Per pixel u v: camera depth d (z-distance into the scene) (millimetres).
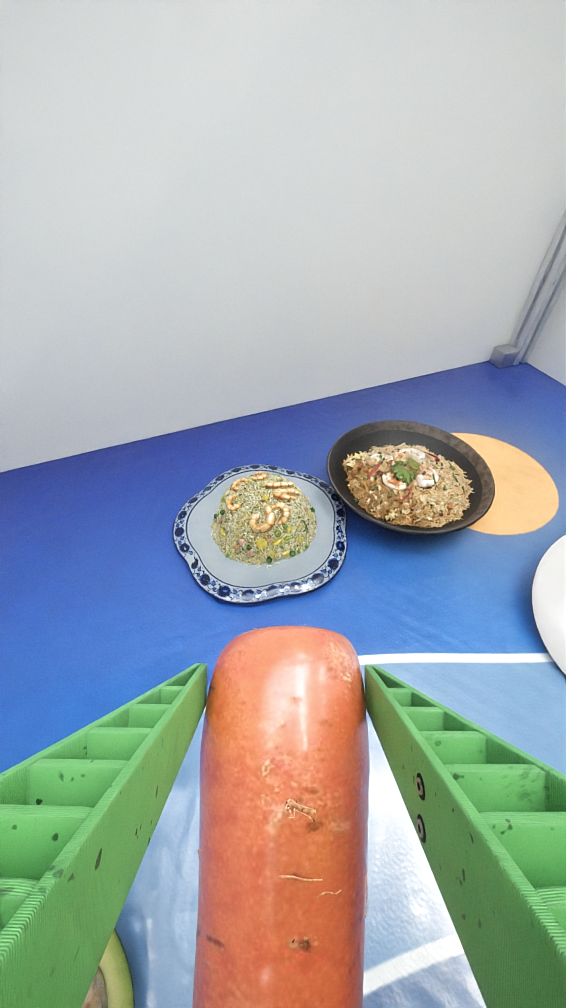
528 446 688
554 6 484
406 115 510
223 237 534
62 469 658
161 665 436
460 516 524
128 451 689
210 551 529
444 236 647
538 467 651
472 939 56
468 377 847
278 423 740
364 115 495
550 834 57
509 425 730
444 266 687
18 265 475
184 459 673
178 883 317
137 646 451
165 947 293
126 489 625
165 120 433
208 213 508
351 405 779
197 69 414
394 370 814
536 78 533
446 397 795
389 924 300
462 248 675
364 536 557
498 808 69
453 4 450
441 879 67
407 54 467
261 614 477
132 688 420
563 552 462
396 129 518
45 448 654
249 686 116
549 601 443
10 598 495
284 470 627
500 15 472
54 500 610
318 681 116
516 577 509
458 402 783
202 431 726
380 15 435
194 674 123
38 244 468
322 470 651
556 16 492
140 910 306
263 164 493
